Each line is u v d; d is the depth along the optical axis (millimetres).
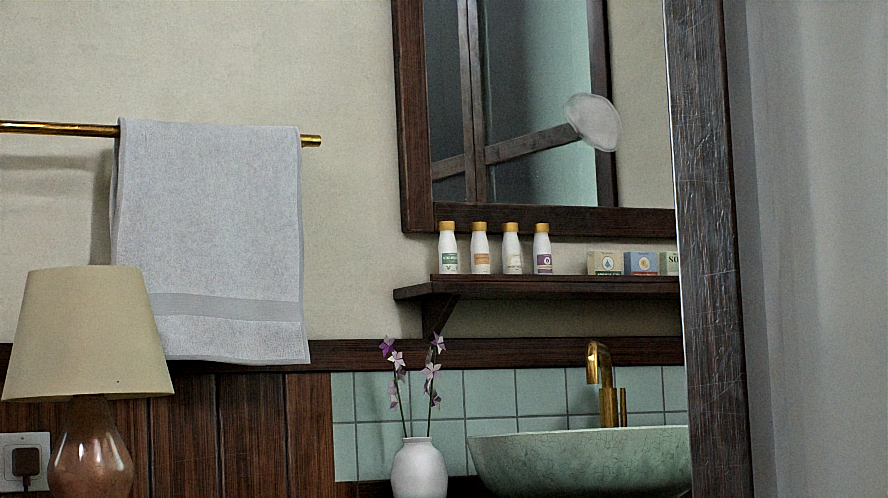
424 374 3239
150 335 2695
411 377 3226
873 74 3401
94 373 2619
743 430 1220
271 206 3037
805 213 1255
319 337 3157
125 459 2691
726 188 1237
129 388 2633
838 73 3476
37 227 2943
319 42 3218
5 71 2946
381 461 3181
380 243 3232
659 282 3352
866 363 3400
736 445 1225
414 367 3224
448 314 3208
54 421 2918
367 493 3128
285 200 3048
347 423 3158
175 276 2938
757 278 1229
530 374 3342
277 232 3036
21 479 2878
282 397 3108
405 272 3250
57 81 2985
